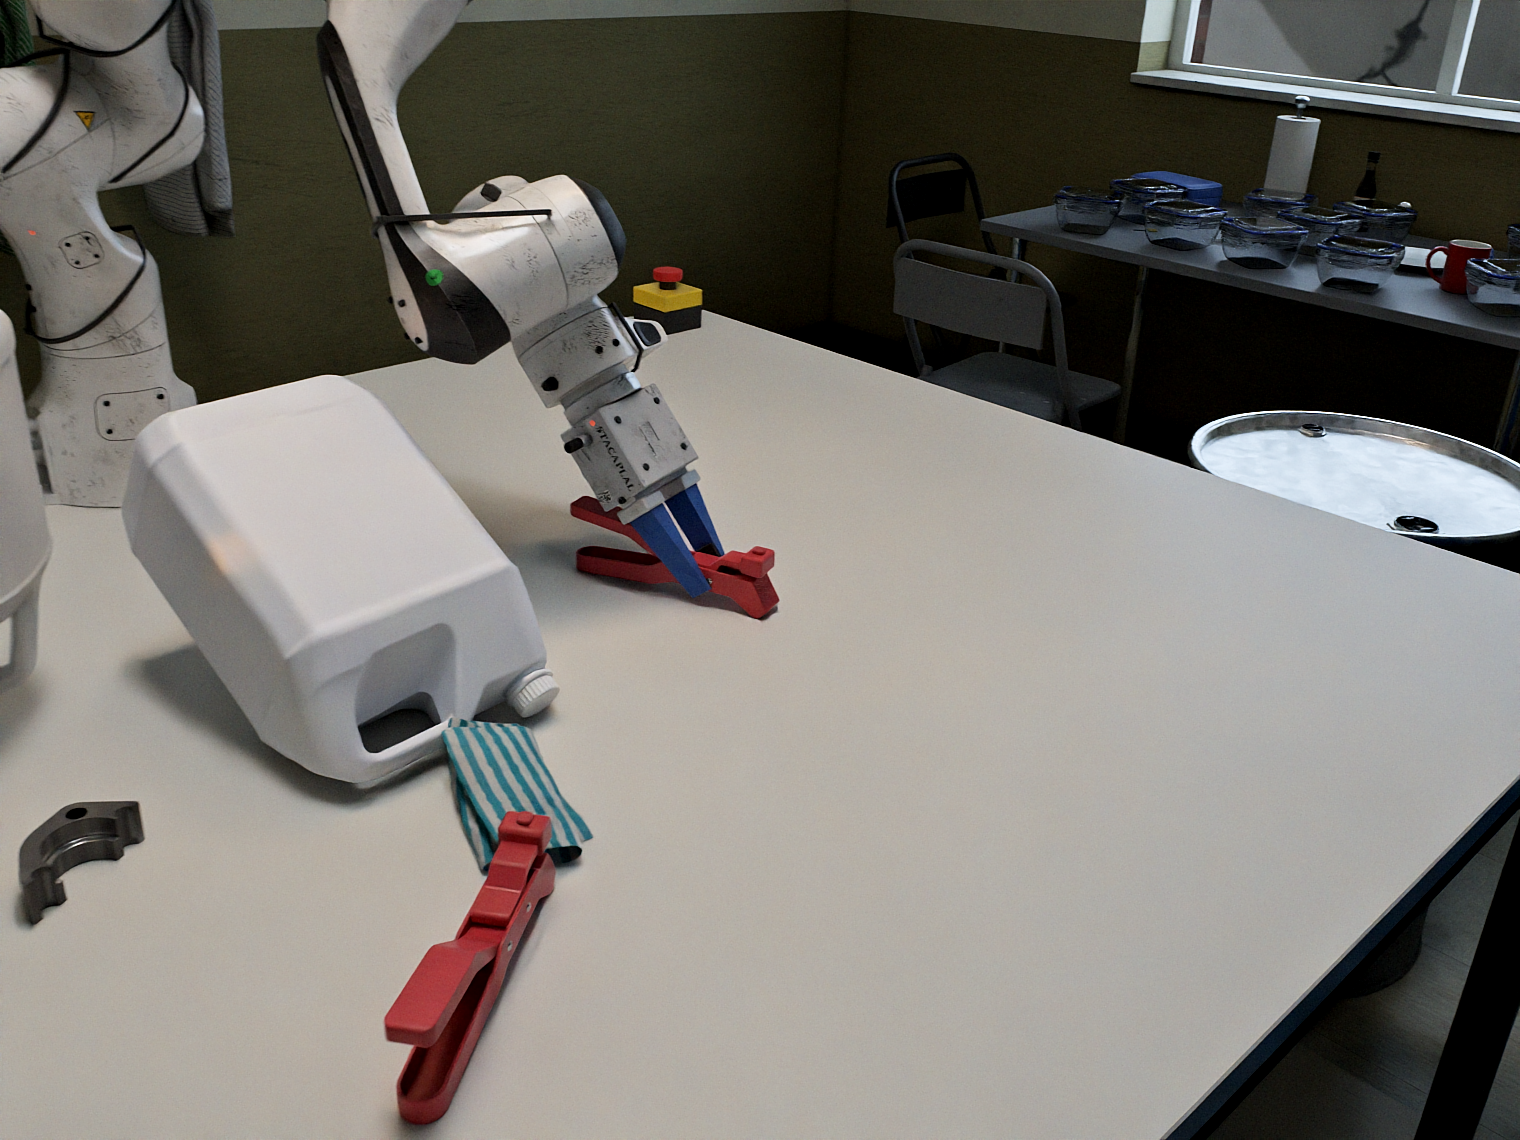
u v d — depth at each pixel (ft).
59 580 3.875
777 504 4.565
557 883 2.781
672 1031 2.432
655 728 3.312
